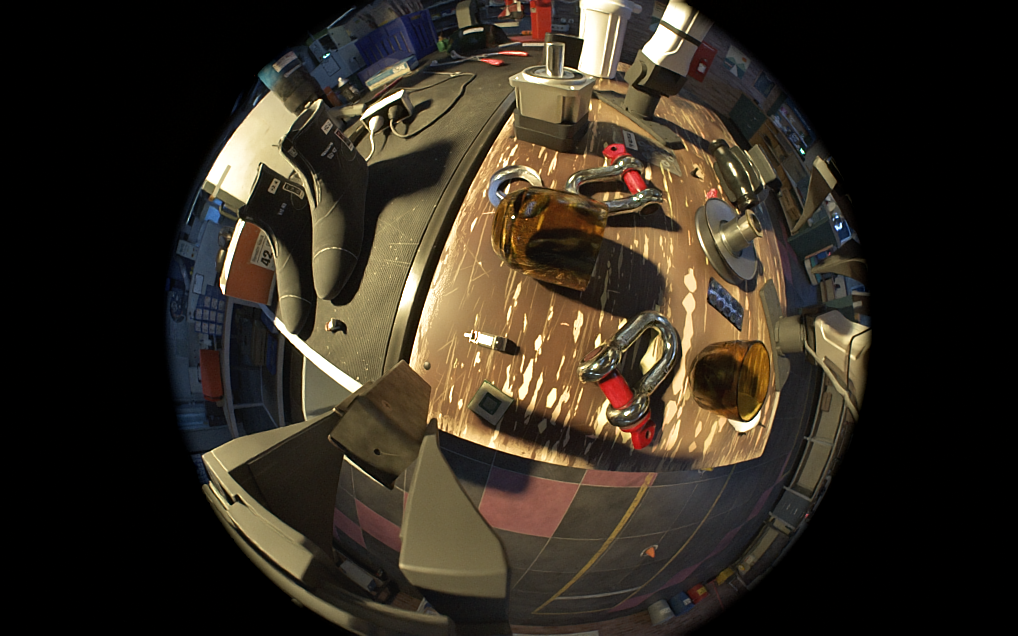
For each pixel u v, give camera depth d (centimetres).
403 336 22.0
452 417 19.6
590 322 19.6
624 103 20.9
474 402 19.3
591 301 19.9
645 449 17.5
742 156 11.6
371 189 25.7
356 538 86.5
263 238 19.6
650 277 19.6
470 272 21.1
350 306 23.2
